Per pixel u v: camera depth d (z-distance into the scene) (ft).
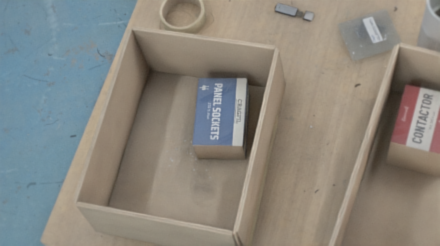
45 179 7.096
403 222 3.695
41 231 6.873
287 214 3.799
